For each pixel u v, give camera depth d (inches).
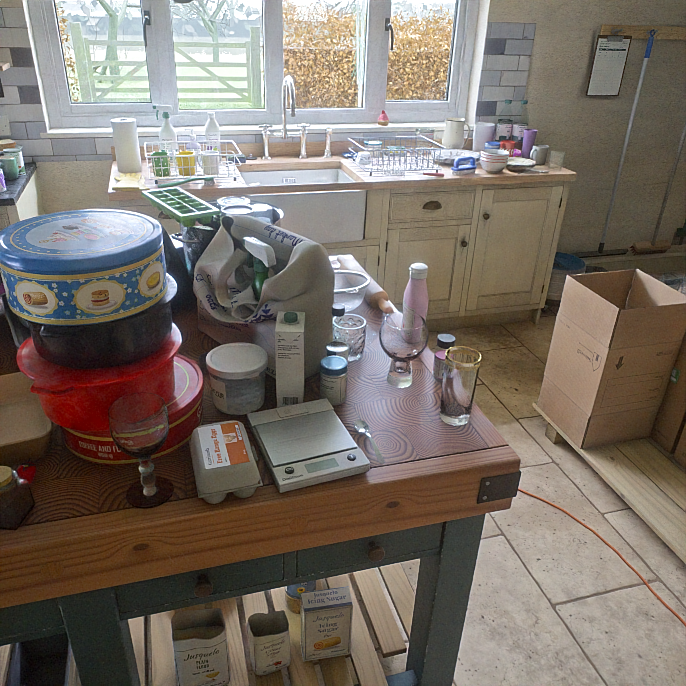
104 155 122.48
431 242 126.50
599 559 83.55
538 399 117.48
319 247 50.73
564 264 149.26
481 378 123.51
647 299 98.81
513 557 83.38
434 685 59.72
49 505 40.20
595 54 138.87
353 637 62.63
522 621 74.69
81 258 35.43
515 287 137.79
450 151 133.68
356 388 53.59
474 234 128.04
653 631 74.05
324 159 129.98
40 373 39.29
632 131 153.21
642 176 160.37
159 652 60.53
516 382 122.60
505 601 77.14
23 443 42.22
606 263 169.98
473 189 123.07
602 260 169.25
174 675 58.52
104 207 127.41
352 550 47.83
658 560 83.74
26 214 106.82
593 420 95.86
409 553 49.98
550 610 76.18
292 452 44.09
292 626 63.51
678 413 95.56
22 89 113.42
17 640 42.76
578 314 95.32
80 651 44.49
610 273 99.41
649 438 101.70
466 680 67.91
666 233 171.55
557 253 156.43
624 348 90.29
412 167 126.07
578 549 84.99
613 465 95.33
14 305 37.72
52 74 117.73
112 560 39.68
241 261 54.64
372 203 118.56
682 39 144.33
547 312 151.58
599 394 93.45
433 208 121.50
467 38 135.88
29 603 41.50
